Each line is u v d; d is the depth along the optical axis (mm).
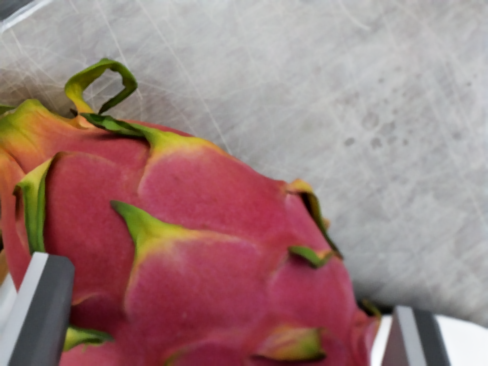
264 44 473
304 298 256
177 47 459
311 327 253
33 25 434
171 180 271
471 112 524
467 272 556
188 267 257
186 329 254
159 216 265
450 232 544
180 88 466
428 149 522
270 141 490
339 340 249
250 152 488
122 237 265
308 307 255
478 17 508
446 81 513
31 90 443
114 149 285
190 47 461
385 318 524
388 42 495
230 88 474
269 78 479
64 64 444
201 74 467
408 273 543
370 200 520
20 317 229
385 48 495
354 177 513
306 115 492
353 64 492
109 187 274
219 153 282
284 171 498
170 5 452
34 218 278
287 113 488
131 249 263
